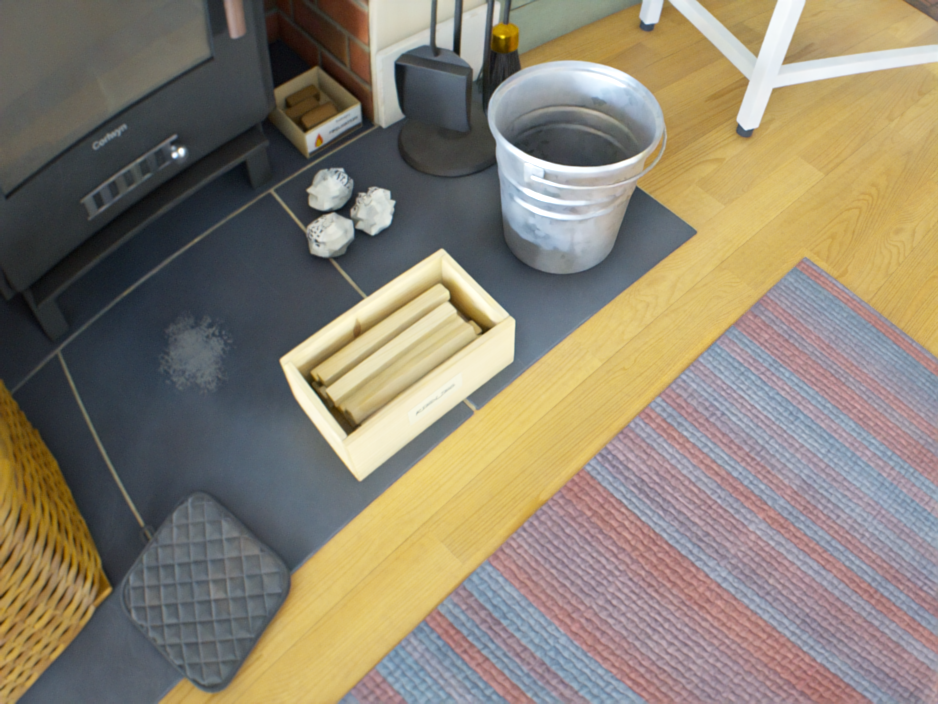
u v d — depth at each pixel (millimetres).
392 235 969
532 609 745
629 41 1377
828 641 809
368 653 666
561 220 909
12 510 393
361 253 938
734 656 773
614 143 1014
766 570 843
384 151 1053
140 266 814
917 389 1056
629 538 823
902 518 928
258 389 784
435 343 821
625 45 1366
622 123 988
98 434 669
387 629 688
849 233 1213
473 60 1153
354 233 953
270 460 742
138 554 617
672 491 870
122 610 573
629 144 992
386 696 642
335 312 876
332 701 622
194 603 608
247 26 716
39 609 449
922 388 1059
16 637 423
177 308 802
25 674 447
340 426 786
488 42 917
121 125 623
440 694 662
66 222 612
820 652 799
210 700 569
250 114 813
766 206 1197
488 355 845
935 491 964
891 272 1187
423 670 671
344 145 1042
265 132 1013
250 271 870
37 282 608
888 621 841
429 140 1065
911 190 1328
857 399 1018
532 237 945
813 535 884
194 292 824
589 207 898
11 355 661
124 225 696
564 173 822
